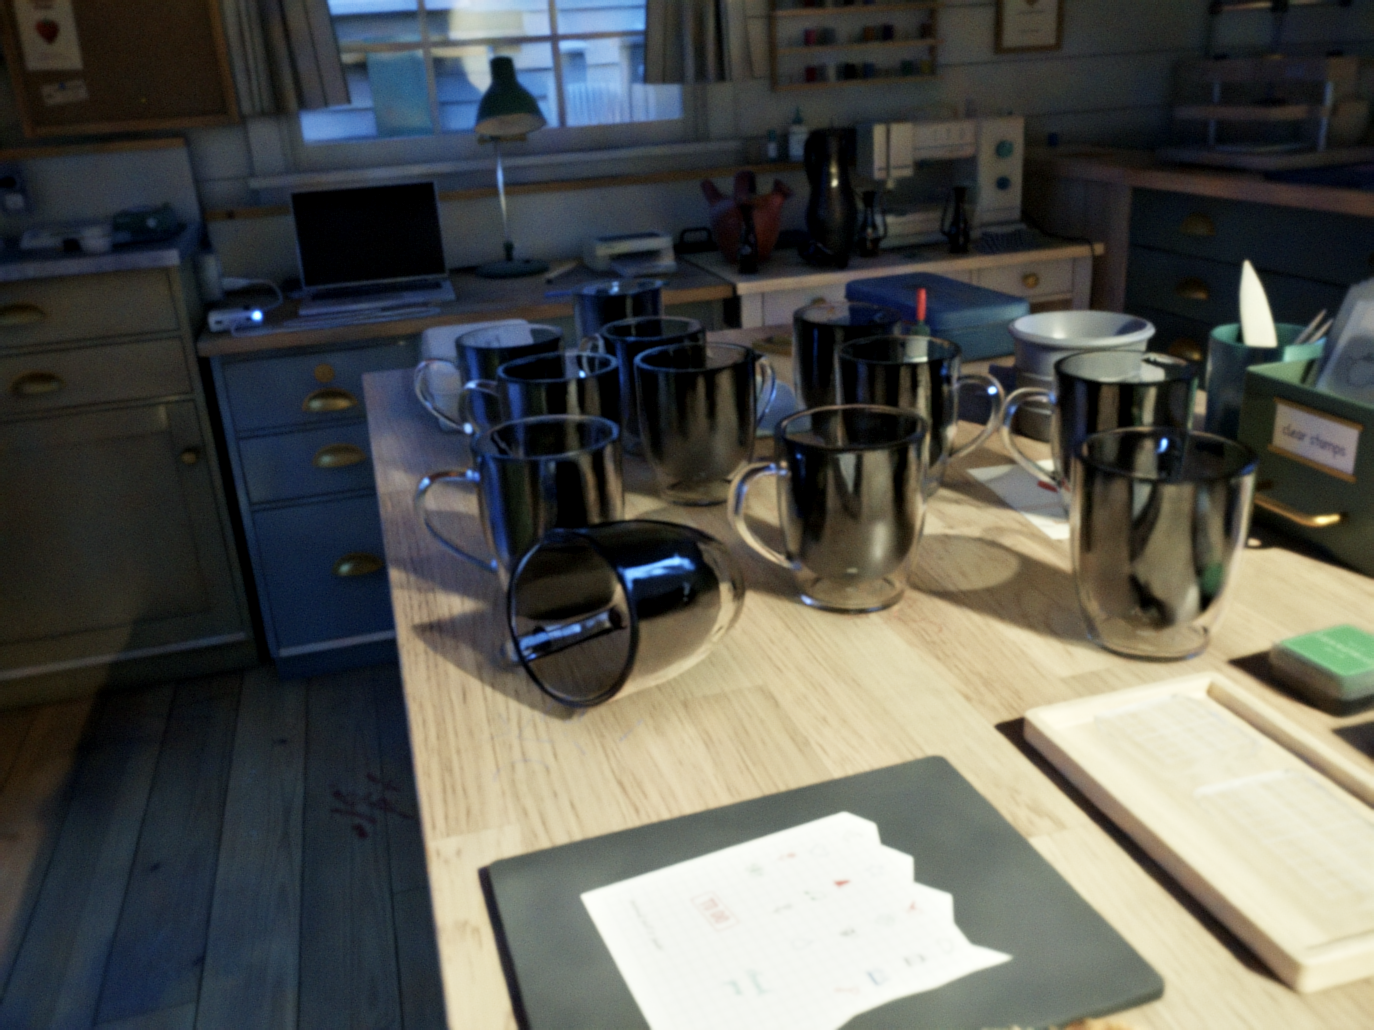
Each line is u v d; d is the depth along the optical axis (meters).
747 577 0.719
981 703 0.567
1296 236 2.181
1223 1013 0.380
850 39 2.989
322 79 2.588
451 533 0.817
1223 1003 0.384
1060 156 2.916
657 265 2.565
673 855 0.462
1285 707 0.548
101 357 2.271
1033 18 3.093
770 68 2.958
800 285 2.483
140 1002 1.652
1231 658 0.593
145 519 2.400
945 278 1.303
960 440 0.943
